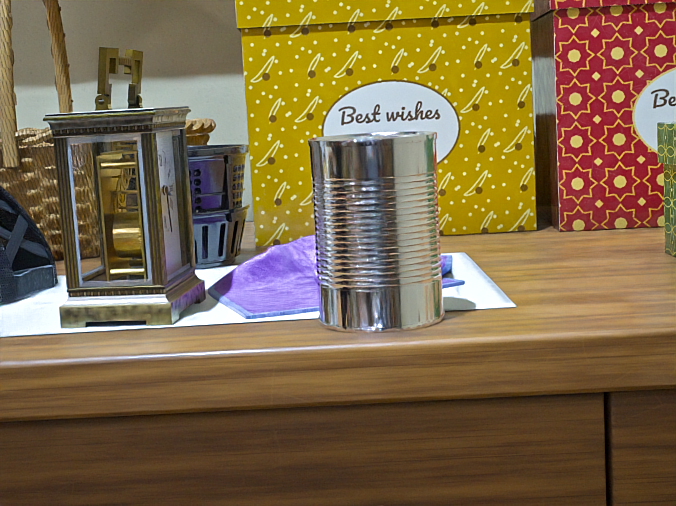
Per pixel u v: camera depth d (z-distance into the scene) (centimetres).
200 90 127.8
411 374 60.8
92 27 127.0
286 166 102.8
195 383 61.1
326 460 63.7
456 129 102.6
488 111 102.4
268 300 73.7
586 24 99.5
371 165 61.7
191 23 126.8
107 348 63.1
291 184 103.0
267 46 101.3
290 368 60.9
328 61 101.5
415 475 63.7
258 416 63.4
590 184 101.4
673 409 62.9
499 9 100.9
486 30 101.4
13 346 65.1
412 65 101.7
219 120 128.3
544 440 63.3
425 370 60.8
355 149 61.7
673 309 65.1
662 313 64.1
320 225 64.3
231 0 126.4
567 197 101.8
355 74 101.7
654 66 99.5
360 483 63.8
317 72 101.6
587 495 63.7
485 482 63.7
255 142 102.4
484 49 101.6
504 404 63.0
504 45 101.6
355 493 63.9
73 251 69.1
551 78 102.8
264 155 102.6
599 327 61.4
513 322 64.0
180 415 63.5
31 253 89.7
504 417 63.2
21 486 64.2
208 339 64.0
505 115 102.5
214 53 127.2
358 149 61.7
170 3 126.5
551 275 79.1
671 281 74.1
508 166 103.2
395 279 62.8
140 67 74.1
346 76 101.7
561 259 86.1
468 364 60.7
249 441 63.6
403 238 62.6
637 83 99.9
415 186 62.6
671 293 70.0
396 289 62.9
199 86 127.8
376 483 63.8
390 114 102.3
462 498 63.9
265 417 63.4
